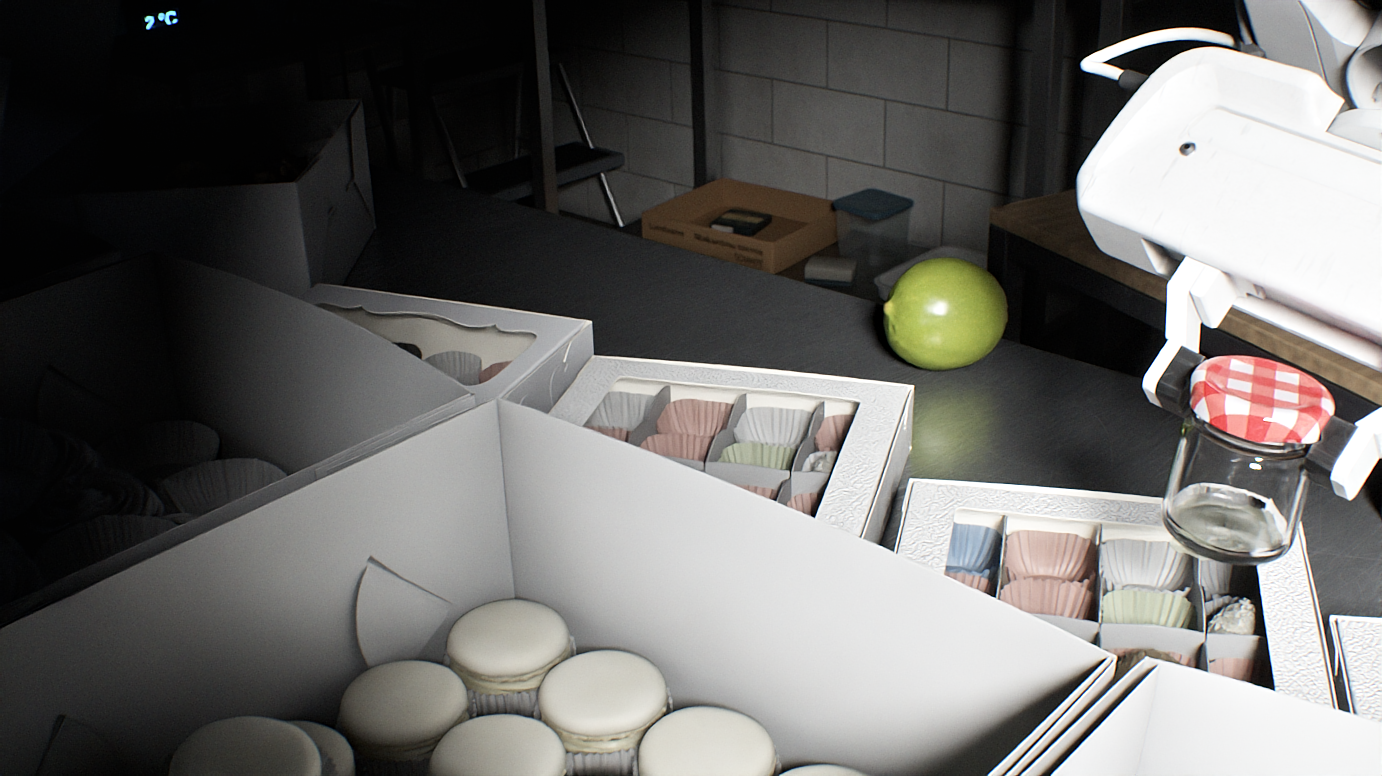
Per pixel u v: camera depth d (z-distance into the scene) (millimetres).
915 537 581
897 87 2994
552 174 2975
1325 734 363
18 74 993
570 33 3578
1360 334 453
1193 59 493
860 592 453
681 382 717
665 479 500
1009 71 2803
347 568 513
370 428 622
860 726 470
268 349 668
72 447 657
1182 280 473
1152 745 395
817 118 3163
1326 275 439
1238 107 483
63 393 691
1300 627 513
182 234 849
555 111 3714
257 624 489
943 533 582
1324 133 462
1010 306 1400
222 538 469
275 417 679
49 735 438
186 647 470
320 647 514
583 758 499
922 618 437
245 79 2485
